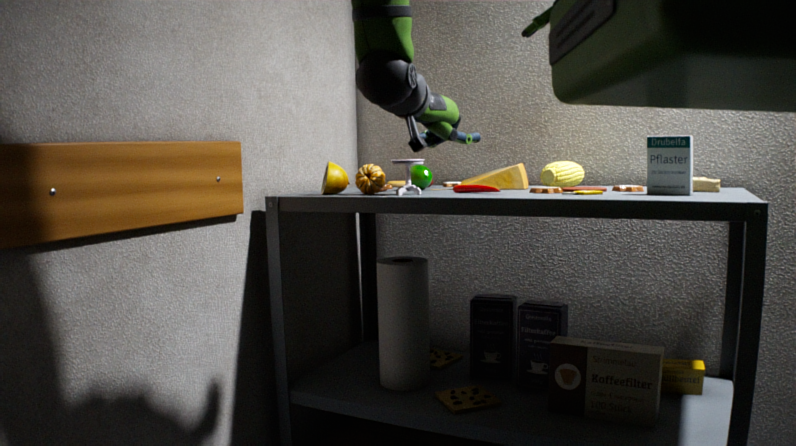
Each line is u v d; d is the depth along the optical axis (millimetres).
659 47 229
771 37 204
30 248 785
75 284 854
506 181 1196
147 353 982
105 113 892
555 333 1158
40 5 773
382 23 749
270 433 1283
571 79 385
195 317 1083
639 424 994
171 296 1030
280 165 1296
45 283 808
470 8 1389
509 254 1415
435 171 1480
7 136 746
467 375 1297
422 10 1447
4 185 728
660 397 1107
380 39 761
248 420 1217
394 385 1225
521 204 965
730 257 1159
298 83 1341
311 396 1213
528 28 889
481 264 1451
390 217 1553
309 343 1410
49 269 814
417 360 1221
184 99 1041
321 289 1450
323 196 1145
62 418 829
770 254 1138
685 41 212
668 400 1089
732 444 836
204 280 1102
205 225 1101
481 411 1104
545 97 1332
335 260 1501
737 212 809
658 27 220
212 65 1099
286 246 1323
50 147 789
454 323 1501
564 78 404
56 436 818
